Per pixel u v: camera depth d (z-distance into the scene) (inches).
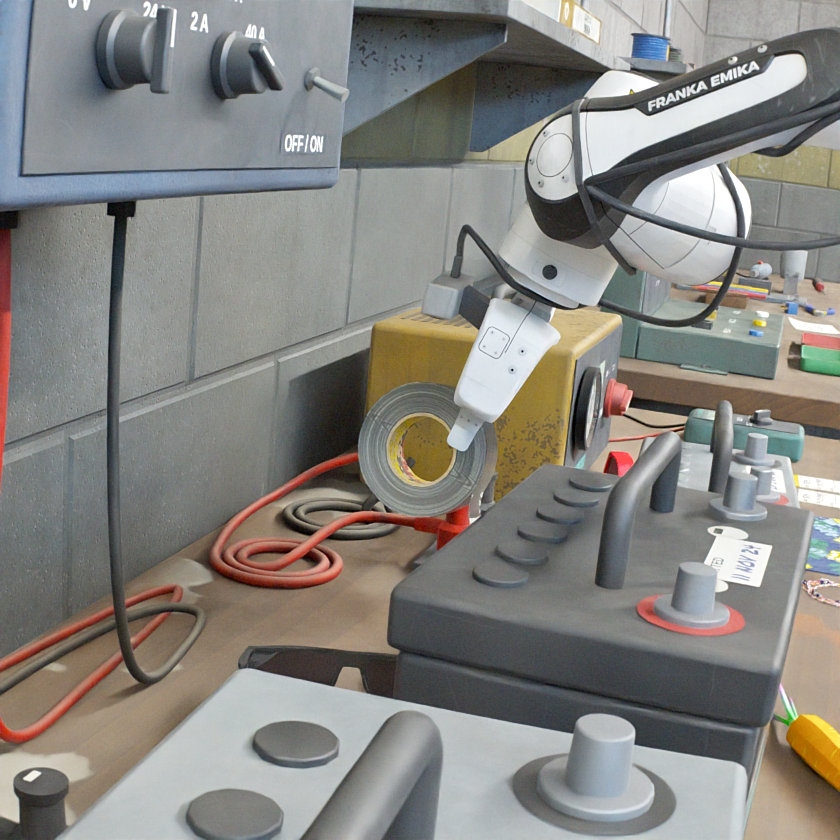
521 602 21.26
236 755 13.97
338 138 31.55
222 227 44.86
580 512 26.36
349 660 34.33
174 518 44.78
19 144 18.82
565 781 13.74
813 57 28.10
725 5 204.36
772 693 19.46
